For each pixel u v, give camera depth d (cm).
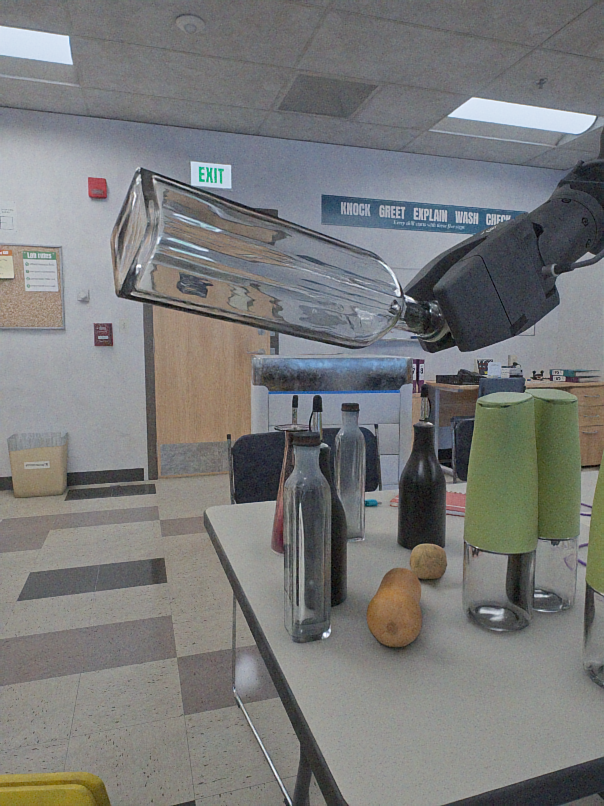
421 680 51.7
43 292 391.4
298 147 435.3
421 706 48.0
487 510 59.1
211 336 429.6
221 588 237.5
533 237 46.8
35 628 204.1
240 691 167.0
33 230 386.6
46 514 341.1
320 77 333.2
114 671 177.2
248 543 87.4
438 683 51.3
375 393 249.3
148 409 421.1
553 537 63.0
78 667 179.4
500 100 363.5
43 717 155.4
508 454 58.0
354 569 77.2
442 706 48.0
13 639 196.5
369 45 297.0
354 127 409.4
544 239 47.6
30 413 398.1
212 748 143.4
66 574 252.0
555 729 45.1
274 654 56.2
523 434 58.4
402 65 318.3
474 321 43.9
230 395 438.8
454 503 105.2
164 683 170.9
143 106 373.0
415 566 72.6
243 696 164.6
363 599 68.2
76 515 339.0
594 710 47.5
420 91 351.0
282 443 167.2
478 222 489.1
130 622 208.5
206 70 324.0
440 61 313.9
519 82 339.1
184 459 433.2
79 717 155.4
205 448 437.2
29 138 380.0
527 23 276.6
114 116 389.4
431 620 63.0
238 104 369.9
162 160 406.7
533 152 462.9
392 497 113.6
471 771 40.7
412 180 466.7
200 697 164.1
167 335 419.7
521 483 58.1
